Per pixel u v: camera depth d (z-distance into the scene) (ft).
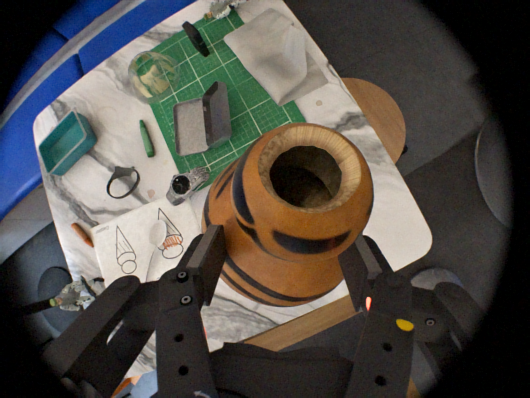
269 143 0.262
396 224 1.051
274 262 0.381
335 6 3.668
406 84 3.370
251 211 0.255
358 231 0.257
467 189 3.095
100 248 1.309
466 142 3.142
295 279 0.396
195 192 1.234
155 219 1.260
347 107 1.133
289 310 1.103
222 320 1.154
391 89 3.406
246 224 0.271
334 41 3.622
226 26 1.279
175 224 1.238
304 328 2.515
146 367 1.205
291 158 0.383
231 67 1.250
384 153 1.086
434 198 3.180
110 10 2.647
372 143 1.099
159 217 1.257
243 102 1.220
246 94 1.221
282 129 0.270
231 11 1.284
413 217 1.040
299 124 0.272
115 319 0.224
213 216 0.452
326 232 0.236
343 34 3.605
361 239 0.328
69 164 1.359
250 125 1.203
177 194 1.099
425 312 0.217
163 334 0.184
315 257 0.261
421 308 0.222
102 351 0.204
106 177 1.341
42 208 3.391
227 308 1.155
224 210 0.428
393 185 1.067
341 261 0.374
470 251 3.017
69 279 4.053
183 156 1.254
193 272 0.299
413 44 3.388
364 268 0.271
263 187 0.241
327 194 0.626
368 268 0.271
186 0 2.397
